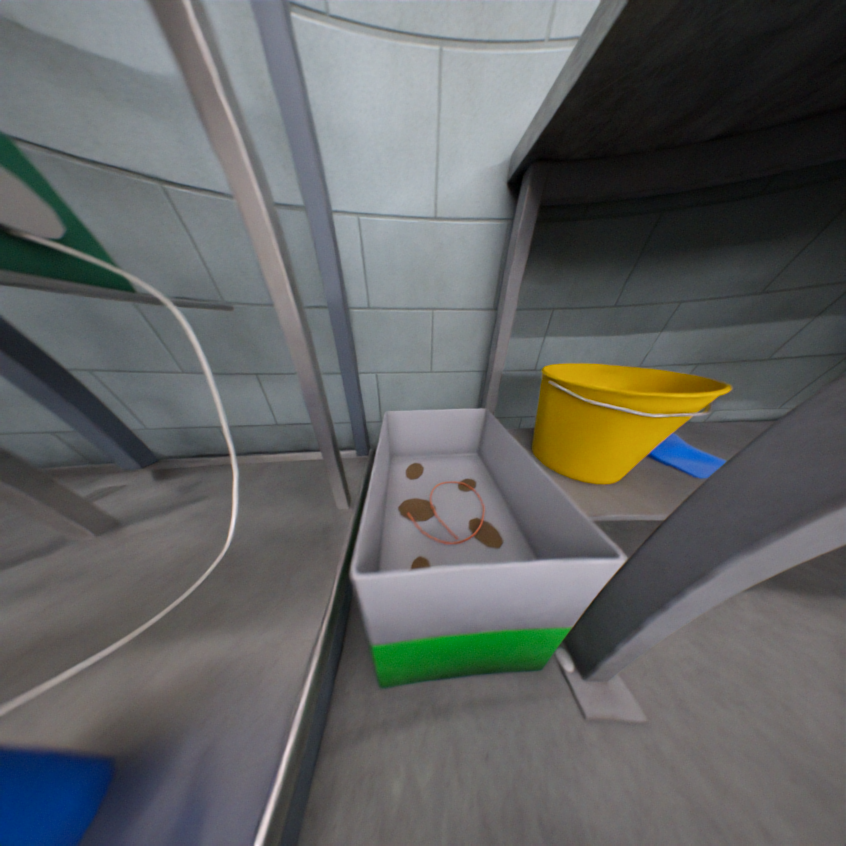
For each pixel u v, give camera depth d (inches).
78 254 12.26
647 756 13.11
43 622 15.05
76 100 17.61
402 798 11.74
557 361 28.66
